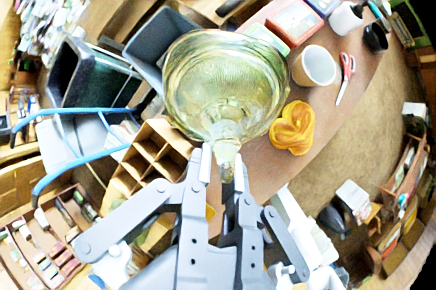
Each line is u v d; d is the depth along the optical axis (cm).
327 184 112.1
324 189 113.5
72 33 115.8
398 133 77.7
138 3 93.5
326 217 104.1
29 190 92.5
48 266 68.3
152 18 68.7
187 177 9.1
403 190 51.3
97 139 94.5
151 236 61.0
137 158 47.9
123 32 101.9
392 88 70.7
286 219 62.3
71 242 106.8
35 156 205.2
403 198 47.6
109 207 62.7
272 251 7.4
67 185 171.3
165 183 7.7
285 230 7.7
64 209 128.1
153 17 68.5
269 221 7.9
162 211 8.1
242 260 5.4
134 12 96.1
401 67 54.4
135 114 115.8
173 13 67.8
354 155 100.9
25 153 128.3
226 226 9.0
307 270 5.6
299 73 30.2
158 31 82.0
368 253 85.1
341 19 22.1
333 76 25.2
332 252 74.2
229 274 5.2
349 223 112.8
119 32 102.5
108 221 5.2
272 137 39.0
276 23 29.7
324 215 108.1
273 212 8.3
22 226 64.2
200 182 8.5
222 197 10.7
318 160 110.3
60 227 120.0
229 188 10.0
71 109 50.4
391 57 59.4
